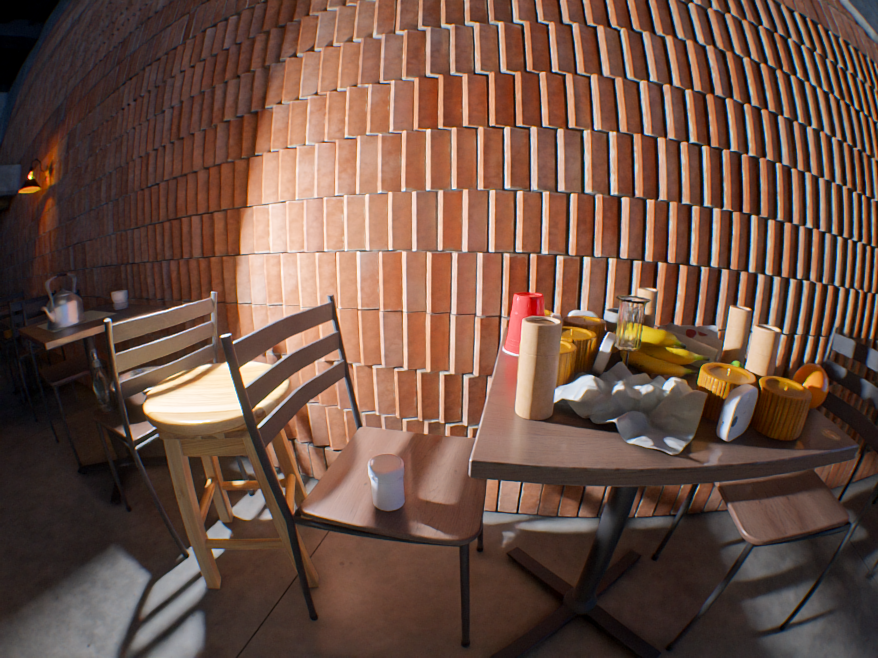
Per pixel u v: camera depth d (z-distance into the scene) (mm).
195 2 1020
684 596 691
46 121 1558
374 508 660
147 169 1276
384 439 927
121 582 612
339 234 1120
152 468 1239
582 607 706
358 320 1181
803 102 628
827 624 287
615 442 389
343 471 778
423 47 925
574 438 406
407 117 988
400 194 1039
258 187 1148
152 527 903
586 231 947
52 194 1619
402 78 948
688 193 832
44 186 1659
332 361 1233
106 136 1309
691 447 354
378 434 951
